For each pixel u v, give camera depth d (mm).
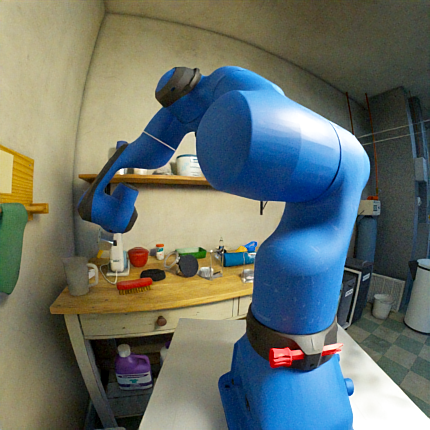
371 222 1688
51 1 348
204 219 1253
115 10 897
